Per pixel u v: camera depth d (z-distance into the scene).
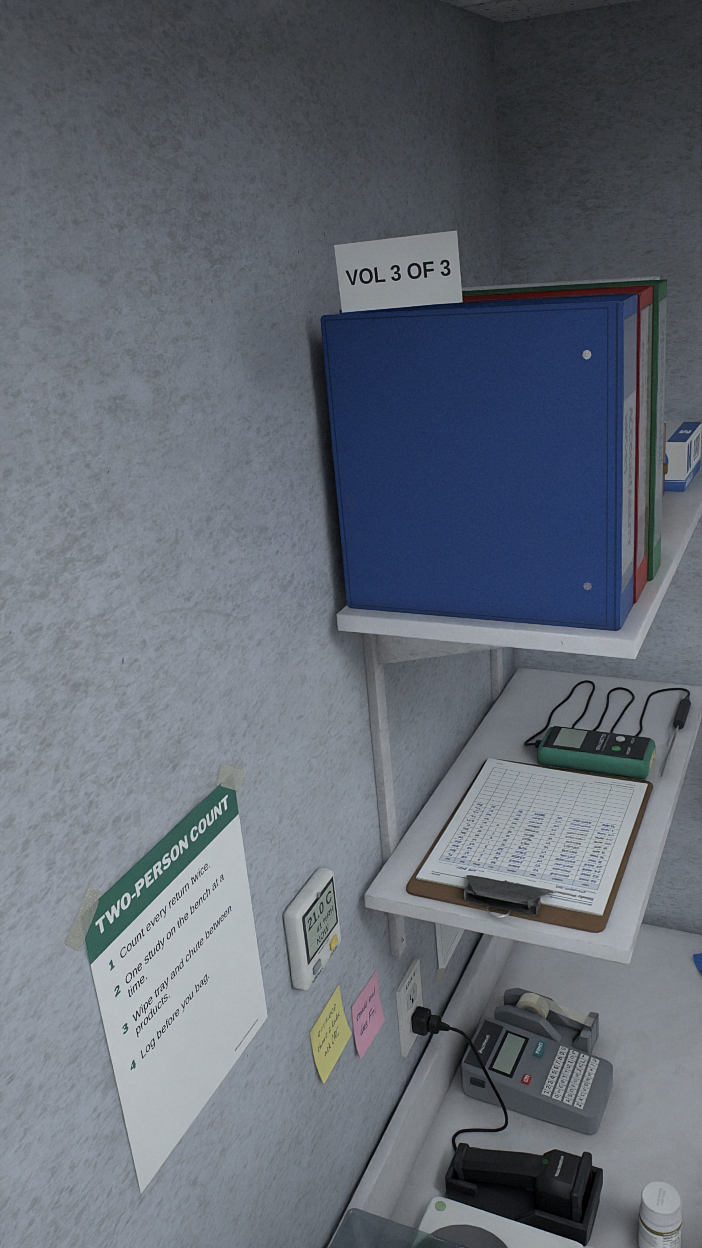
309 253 0.970
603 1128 1.420
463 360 0.917
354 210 1.048
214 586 0.867
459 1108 1.475
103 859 0.760
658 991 1.653
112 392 0.725
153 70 0.736
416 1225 1.310
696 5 1.277
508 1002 1.622
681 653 1.605
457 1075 1.531
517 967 1.735
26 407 0.650
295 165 0.932
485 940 1.657
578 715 1.539
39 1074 0.713
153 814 0.814
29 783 0.681
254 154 0.868
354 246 0.774
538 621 0.981
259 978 0.996
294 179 0.932
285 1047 1.063
